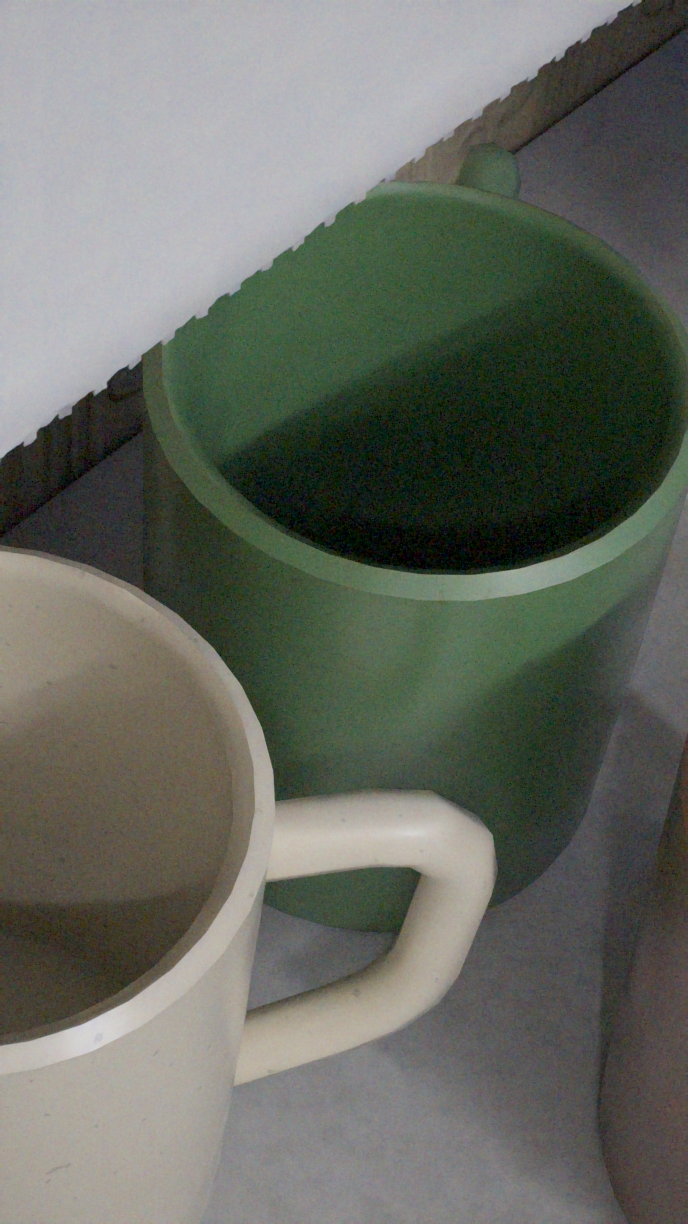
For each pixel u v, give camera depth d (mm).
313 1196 441
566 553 400
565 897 479
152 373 416
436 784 433
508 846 457
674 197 588
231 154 179
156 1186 395
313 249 446
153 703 397
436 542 502
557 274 445
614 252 438
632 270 435
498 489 486
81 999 453
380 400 477
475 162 467
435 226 447
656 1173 419
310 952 469
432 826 386
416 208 444
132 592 390
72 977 456
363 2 180
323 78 182
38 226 166
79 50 159
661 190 589
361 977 425
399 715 417
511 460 479
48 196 165
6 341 171
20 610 397
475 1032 462
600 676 431
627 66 615
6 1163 364
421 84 193
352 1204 441
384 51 186
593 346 448
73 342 177
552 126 603
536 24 201
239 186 182
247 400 462
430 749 425
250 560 402
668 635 516
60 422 515
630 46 610
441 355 468
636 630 433
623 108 604
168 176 174
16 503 519
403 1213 441
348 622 402
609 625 419
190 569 417
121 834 427
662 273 573
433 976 413
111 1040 348
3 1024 449
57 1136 362
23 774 426
